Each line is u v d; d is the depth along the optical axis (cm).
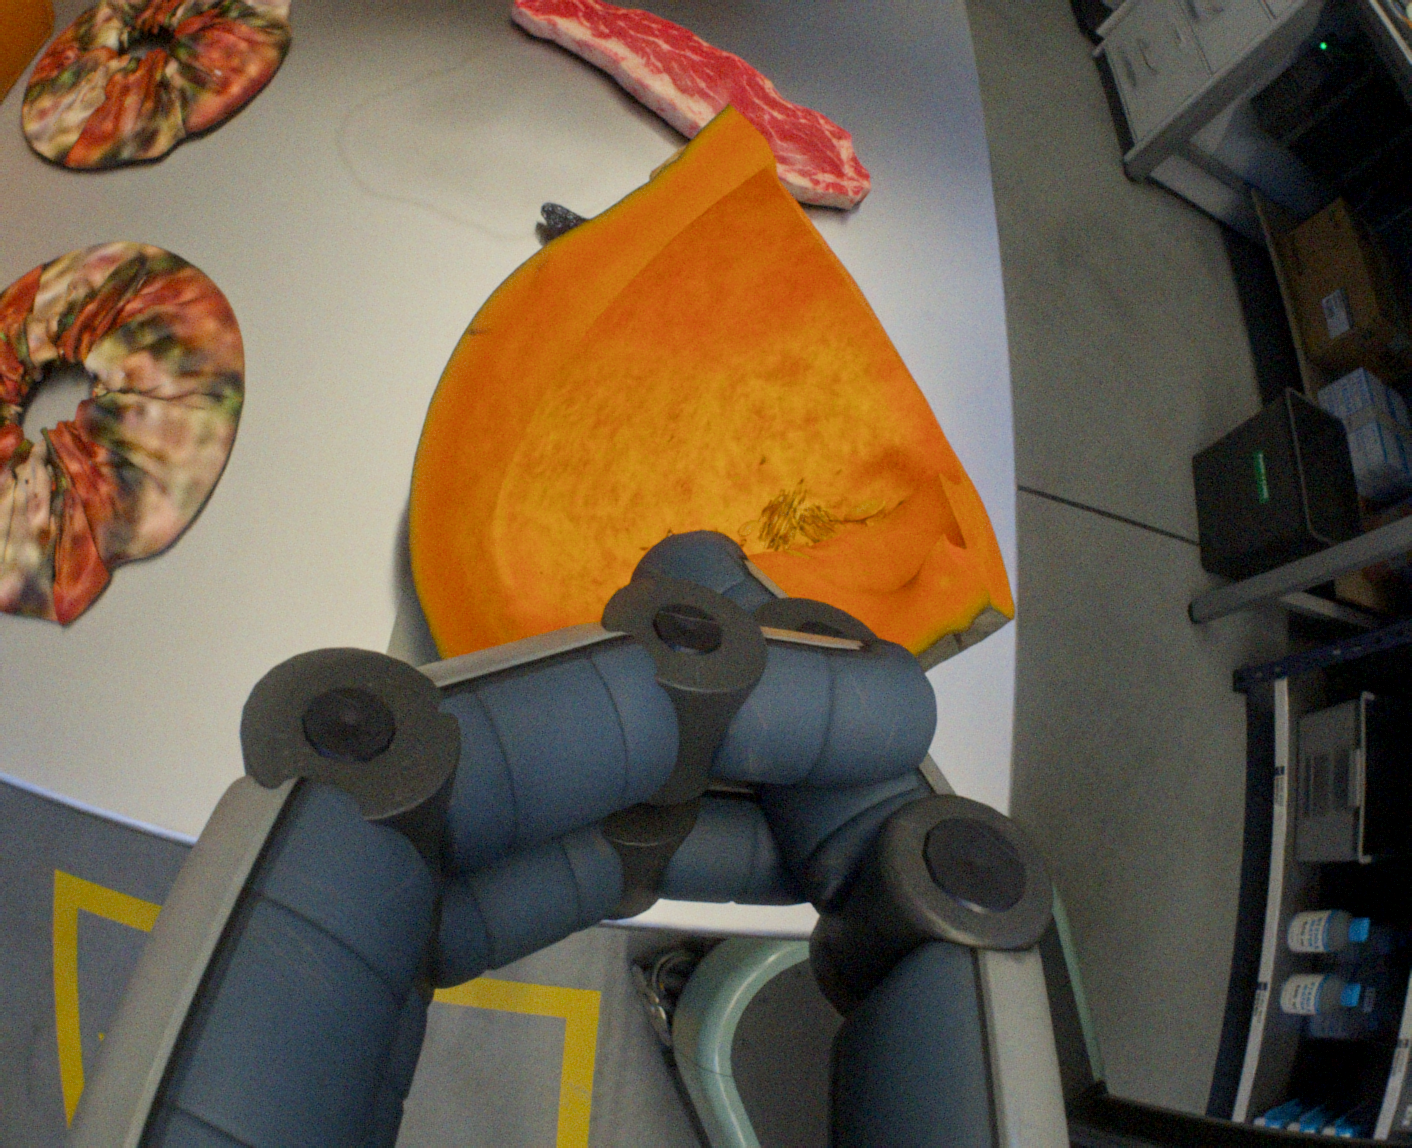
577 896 8.7
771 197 15.7
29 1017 71.3
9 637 16.6
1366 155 133.9
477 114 25.0
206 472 19.1
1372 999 104.6
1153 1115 76.2
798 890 10.0
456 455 17.7
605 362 17.4
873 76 31.3
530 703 7.0
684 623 8.4
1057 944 92.4
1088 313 159.3
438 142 24.3
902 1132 5.9
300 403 21.0
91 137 19.7
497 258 23.8
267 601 19.5
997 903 7.8
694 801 9.7
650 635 8.2
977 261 29.9
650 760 7.6
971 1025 6.6
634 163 26.3
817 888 8.9
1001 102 171.6
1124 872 128.8
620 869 9.1
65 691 17.0
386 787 5.8
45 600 16.7
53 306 18.0
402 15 25.2
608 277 16.2
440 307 22.9
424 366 22.3
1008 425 28.2
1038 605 135.8
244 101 22.1
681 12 29.1
